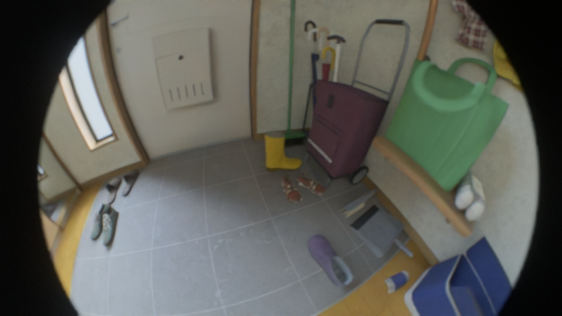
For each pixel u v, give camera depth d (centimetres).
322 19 60.9
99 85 29.5
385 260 51.7
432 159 29.9
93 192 51.5
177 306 31.0
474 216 17.3
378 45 48.0
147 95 57.0
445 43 21.2
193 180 75.4
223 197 69.8
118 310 18.8
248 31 59.6
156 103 63.6
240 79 80.7
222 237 54.9
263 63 73.4
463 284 25.0
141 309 24.4
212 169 83.6
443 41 21.5
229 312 34.5
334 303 39.8
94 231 33.3
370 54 54.6
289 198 71.7
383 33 42.0
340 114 55.1
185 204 63.3
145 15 24.3
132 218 50.2
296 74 86.6
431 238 48.3
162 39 37.6
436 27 20.2
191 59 53.8
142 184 67.0
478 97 10.0
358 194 80.3
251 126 108.2
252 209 66.9
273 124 108.8
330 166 70.9
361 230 62.7
